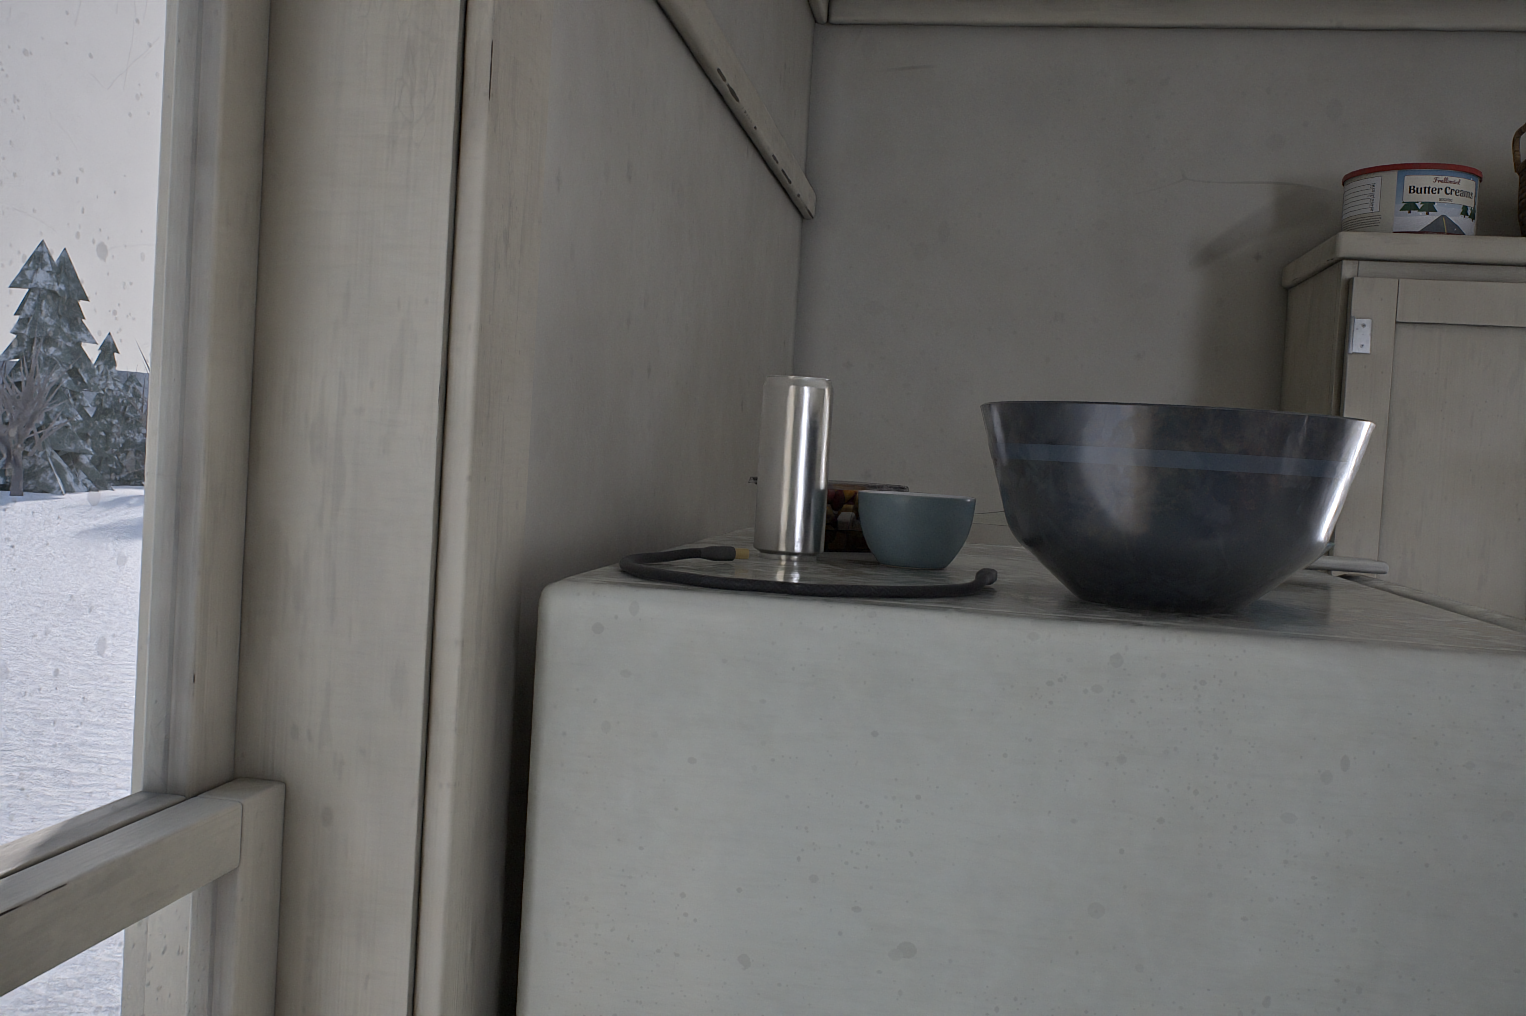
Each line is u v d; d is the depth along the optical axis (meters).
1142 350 2.057
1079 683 0.741
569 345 0.959
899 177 2.108
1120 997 0.742
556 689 0.788
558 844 0.790
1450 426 1.697
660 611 0.777
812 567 1.005
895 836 0.759
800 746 0.766
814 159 2.128
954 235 2.097
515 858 0.914
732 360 1.601
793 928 0.769
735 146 1.532
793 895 0.769
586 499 1.027
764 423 1.062
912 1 2.077
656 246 1.194
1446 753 0.712
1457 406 1.695
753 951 0.773
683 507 1.380
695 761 0.776
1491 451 1.690
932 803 0.755
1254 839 0.729
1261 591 0.837
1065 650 0.742
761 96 1.681
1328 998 0.725
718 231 1.467
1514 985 0.710
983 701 0.750
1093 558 0.822
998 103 2.082
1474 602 1.697
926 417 2.110
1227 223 2.033
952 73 2.091
